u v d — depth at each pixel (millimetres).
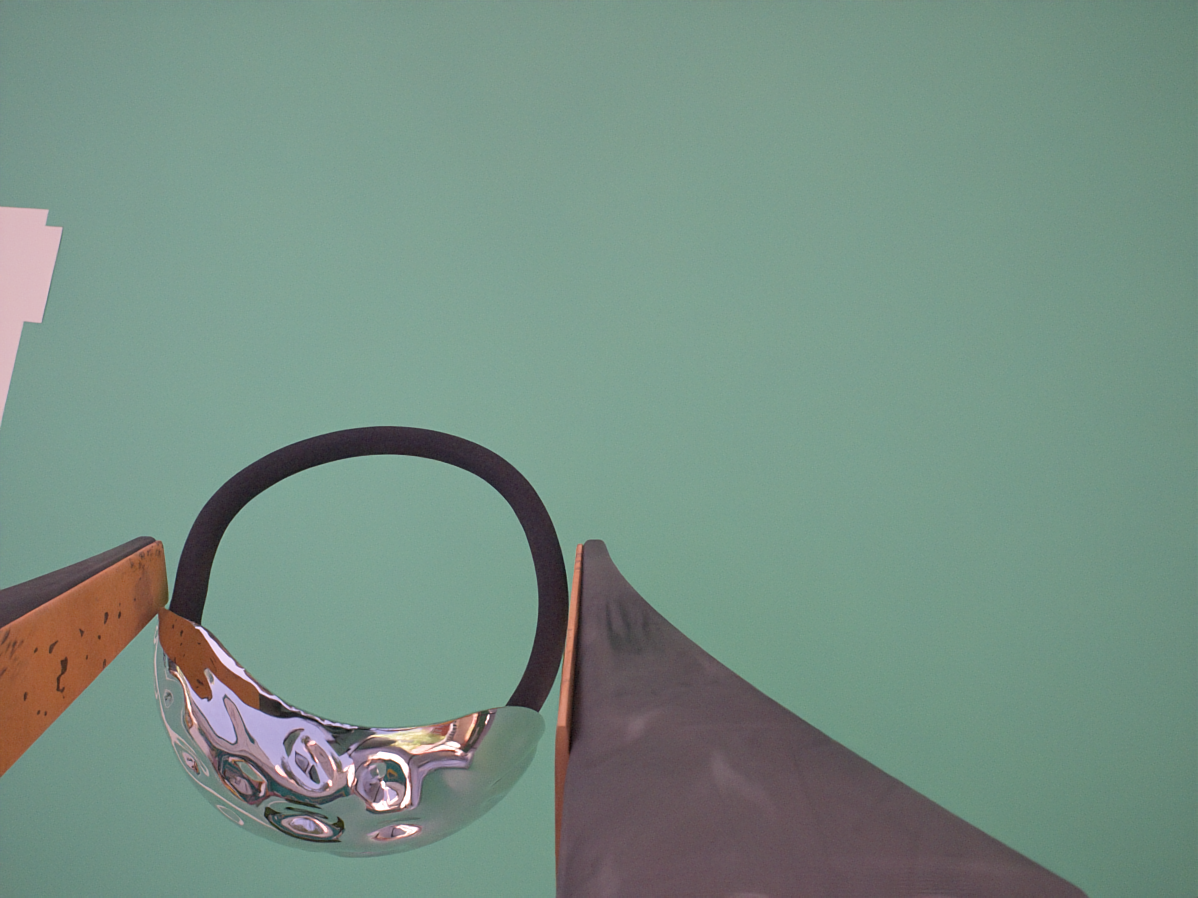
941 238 212
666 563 218
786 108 226
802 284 219
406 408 242
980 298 208
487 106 248
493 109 248
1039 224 207
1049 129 209
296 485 247
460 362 240
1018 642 196
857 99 222
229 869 236
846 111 222
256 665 242
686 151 231
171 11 282
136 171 277
